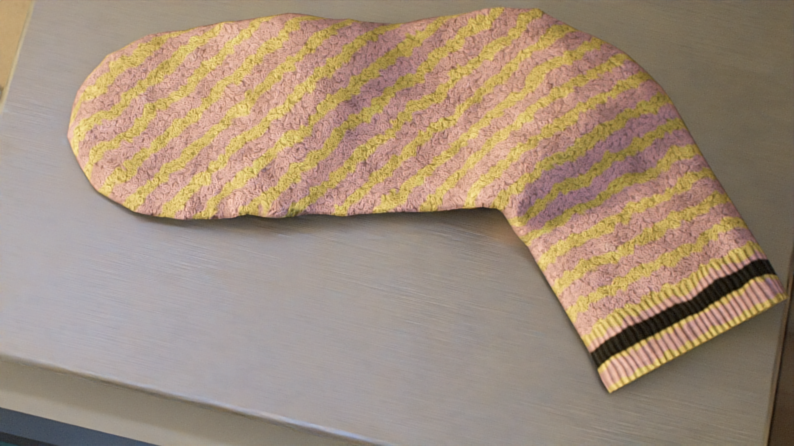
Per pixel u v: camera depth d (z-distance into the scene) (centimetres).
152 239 59.8
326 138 59.4
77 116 60.2
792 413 85.6
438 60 60.9
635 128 59.7
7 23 73.4
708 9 62.5
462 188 59.0
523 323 59.1
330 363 58.6
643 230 59.1
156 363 58.5
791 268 59.8
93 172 59.8
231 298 59.2
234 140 59.4
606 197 59.4
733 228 59.2
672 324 58.3
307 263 59.6
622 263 58.8
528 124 59.3
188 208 59.2
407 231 60.0
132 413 60.3
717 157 60.9
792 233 60.1
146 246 59.7
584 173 59.1
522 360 58.7
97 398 60.4
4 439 60.7
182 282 59.3
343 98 59.6
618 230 59.2
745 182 60.6
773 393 58.6
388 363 58.6
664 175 59.8
